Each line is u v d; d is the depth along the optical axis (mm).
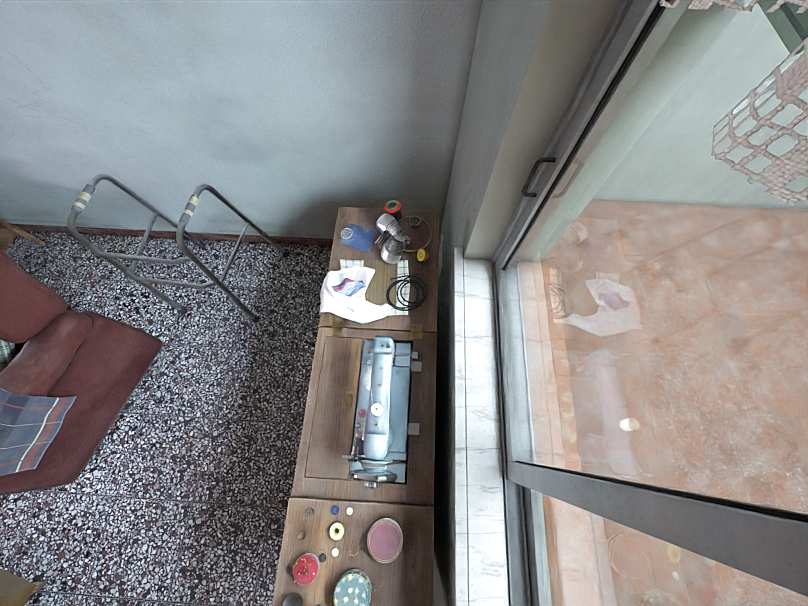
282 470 1760
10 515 1677
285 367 1974
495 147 714
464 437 868
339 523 999
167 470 1759
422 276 1365
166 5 1040
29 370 1356
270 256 2269
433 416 1152
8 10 1075
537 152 675
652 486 361
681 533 308
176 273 2217
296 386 1931
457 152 1402
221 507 1694
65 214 2147
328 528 1007
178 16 1067
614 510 406
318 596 943
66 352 1436
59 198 1993
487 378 927
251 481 1740
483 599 737
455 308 1009
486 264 1069
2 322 1262
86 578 1577
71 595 1552
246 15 1054
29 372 1354
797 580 216
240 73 1229
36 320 1363
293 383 1937
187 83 1276
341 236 1441
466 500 813
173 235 2289
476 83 1005
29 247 2295
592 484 456
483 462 845
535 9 499
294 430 1838
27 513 1680
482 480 829
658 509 337
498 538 782
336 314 1284
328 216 2010
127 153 1627
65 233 2340
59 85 1312
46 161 1709
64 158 1682
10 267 1220
